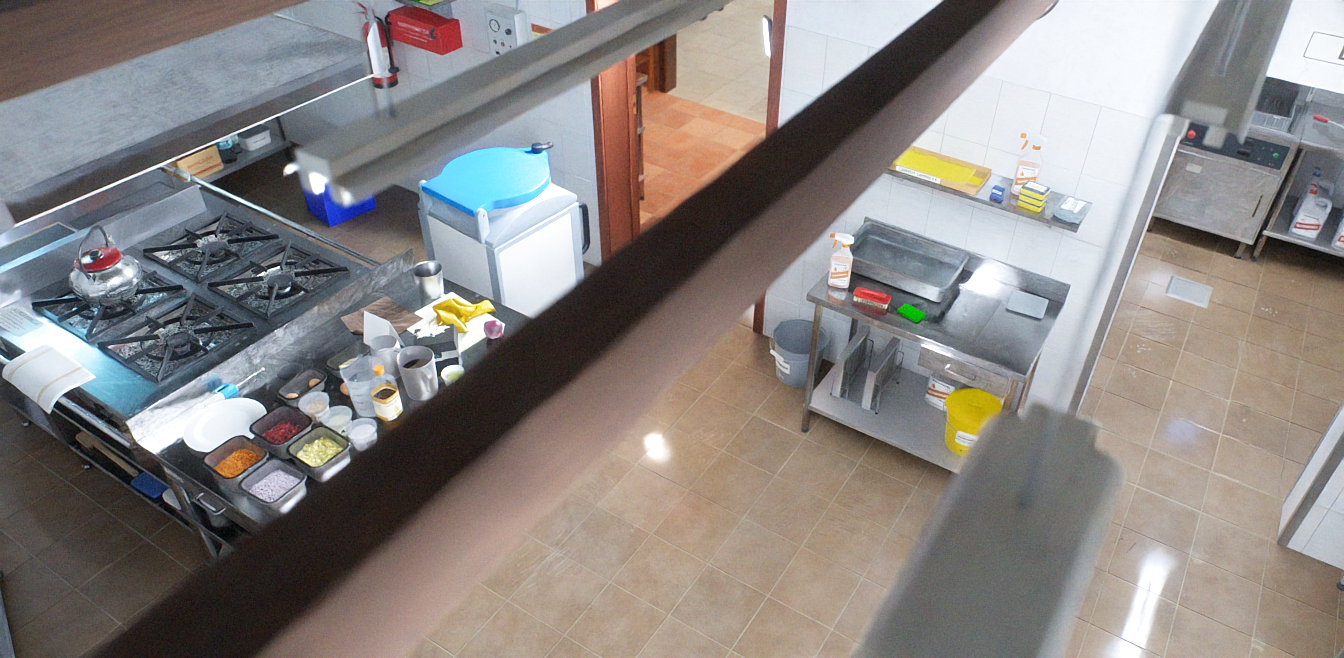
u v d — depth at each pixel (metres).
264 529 0.873
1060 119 3.754
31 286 3.879
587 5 4.704
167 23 2.105
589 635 3.723
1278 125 5.622
